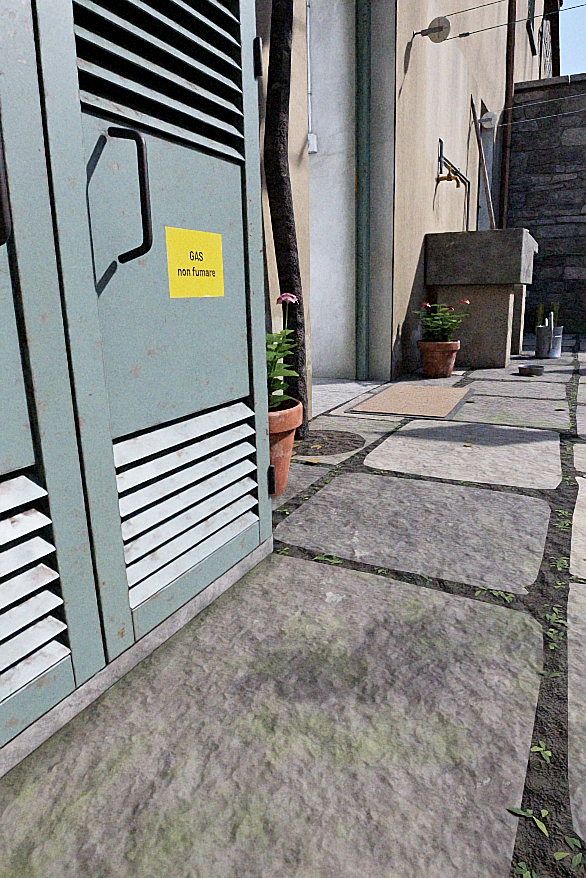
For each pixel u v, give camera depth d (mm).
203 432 770
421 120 3042
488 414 2097
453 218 3969
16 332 504
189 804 505
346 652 723
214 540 831
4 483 516
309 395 2057
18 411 513
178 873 441
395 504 1228
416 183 3057
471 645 730
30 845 465
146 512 694
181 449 747
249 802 507
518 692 641
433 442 1726
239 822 487
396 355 3000
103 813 496
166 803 507
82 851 460
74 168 535
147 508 698
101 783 529
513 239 3085
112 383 617
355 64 2620
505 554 982
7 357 498
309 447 1681
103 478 610
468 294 3328
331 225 2913
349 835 472
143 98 888
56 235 527
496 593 855
